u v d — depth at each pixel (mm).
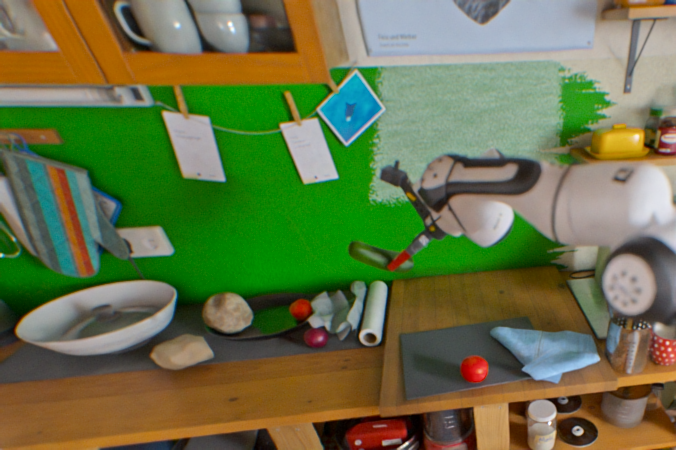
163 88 1104
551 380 1055
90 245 1241
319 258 1425
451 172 696
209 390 1108
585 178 574
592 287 1449
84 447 998
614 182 543
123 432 999
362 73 1137
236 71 845
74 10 771
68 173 1131
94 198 1179
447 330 1237
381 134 1229
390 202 1348
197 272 1395
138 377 1156
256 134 1187
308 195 1301
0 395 1111
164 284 1327
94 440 990
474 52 1141
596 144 1207
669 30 1179
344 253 1427
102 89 1049
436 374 1083
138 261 1350
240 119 1162
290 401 1068
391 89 1167
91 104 1084
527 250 1516
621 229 562
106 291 1325
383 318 1310
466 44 1129
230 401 1073
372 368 1163
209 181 1241
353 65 1125
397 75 1150
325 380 1128
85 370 1180
